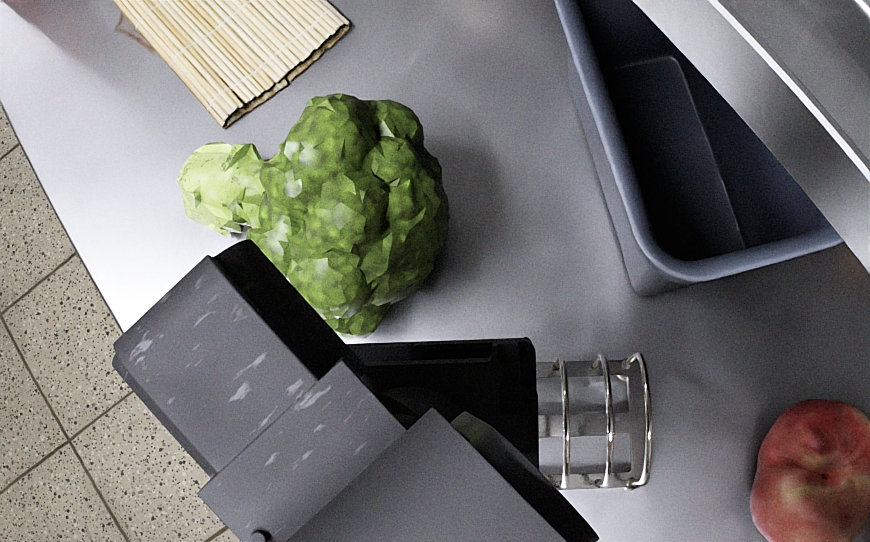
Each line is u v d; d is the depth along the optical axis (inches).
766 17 6.82
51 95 23.86
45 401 57.84
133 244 22.38
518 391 12.91
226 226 20.40
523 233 21.66
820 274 20.79
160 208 22.58
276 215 17.26
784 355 20.33
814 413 17.34
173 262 22.15
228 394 8.06
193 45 23.45
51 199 22.95
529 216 21.76
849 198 5.86
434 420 6.67
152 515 55.23
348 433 8.10
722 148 20.98
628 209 15.85
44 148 23.40
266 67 23.10
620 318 20.91
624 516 19.66
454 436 6.35
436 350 13.41
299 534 6.66
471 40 23.19
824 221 16.22
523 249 21.55
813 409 17.48
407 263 18.17
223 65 23.19
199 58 23.24
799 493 16.78
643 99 22.22
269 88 22.99
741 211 20.71
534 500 6.32
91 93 23.74
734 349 20.48
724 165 21.13
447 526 5.93
